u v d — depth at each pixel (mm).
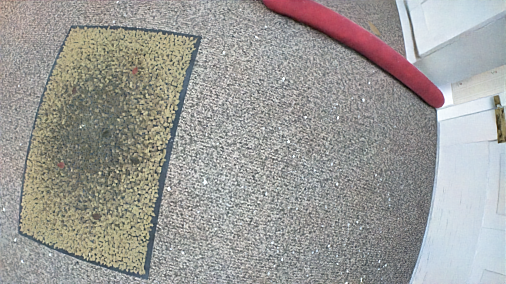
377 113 551
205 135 500
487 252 282
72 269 458
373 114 549
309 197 520
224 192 500
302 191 518
